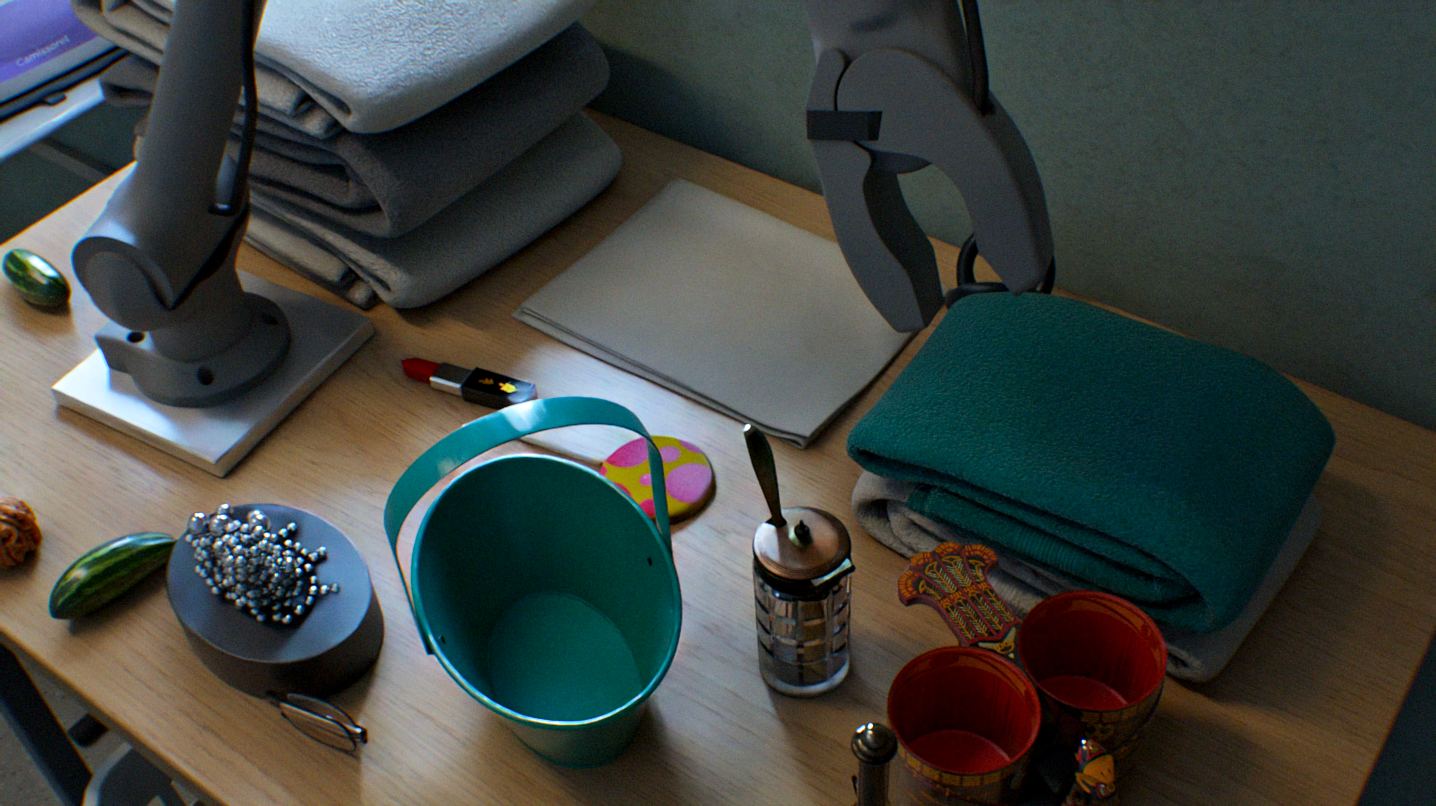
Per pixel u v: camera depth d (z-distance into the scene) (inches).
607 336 38.82
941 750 28.77
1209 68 33.95
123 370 37.96
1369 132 32.47
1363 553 32.60
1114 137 36.71
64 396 37.60
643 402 37.16
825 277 40.17
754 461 27.85
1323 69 32.24
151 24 39.11
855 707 30.38
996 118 25.10
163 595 33.37
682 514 34.14
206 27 29.97
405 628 32.39
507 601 32.52
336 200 37.95
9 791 68.84
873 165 24.80
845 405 36.64
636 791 29.21
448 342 39.16
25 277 40.32
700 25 43.00
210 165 33.33
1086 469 29.53
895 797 27.34
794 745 29.80
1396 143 32.23
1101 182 37.79
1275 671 30.48
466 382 37.23
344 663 30.82
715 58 43.46
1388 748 43.78
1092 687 29.64
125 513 35.26
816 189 44.25
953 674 27.82
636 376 37.86
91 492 35.81
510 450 36.17
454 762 29.88
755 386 37.22
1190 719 29.76
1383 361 35.84
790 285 39.99
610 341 38.65
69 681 31.79
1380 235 33.84
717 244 41.43
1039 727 26.75
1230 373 31.13
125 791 51.60
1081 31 35.43
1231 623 30.16
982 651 27.26
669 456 35.29
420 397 37.68
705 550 33.60
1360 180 33.31
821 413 36.09
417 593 28.88
